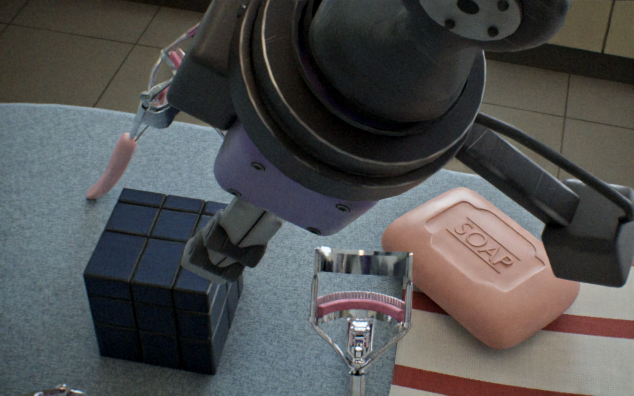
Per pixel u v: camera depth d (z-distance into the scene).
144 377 0.475
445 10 0.206
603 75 2.161
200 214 0.478
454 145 0.285
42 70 2.080
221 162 0.296
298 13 0.266
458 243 0.511
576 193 0.312
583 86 2.146
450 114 0.275
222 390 0.473
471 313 0.487
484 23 0.205
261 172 0.284
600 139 2.021
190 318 0.453
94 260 0.451
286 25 0.264
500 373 0.489
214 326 0.463
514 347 0.502
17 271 0.518
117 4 2.272
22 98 2.009
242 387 0.475
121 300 0.453
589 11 2.001
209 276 0.385
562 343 0.505
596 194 0.310
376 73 0.236
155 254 0.456
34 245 0.532
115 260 0.452
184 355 0.471
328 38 0.244
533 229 0.564
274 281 0.525
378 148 0.264
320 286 0.525
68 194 0.562
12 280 0.513
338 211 0.291
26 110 0.613
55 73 2.075
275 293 0.519
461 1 0.202
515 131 0.283
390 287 0.527
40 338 0.488
